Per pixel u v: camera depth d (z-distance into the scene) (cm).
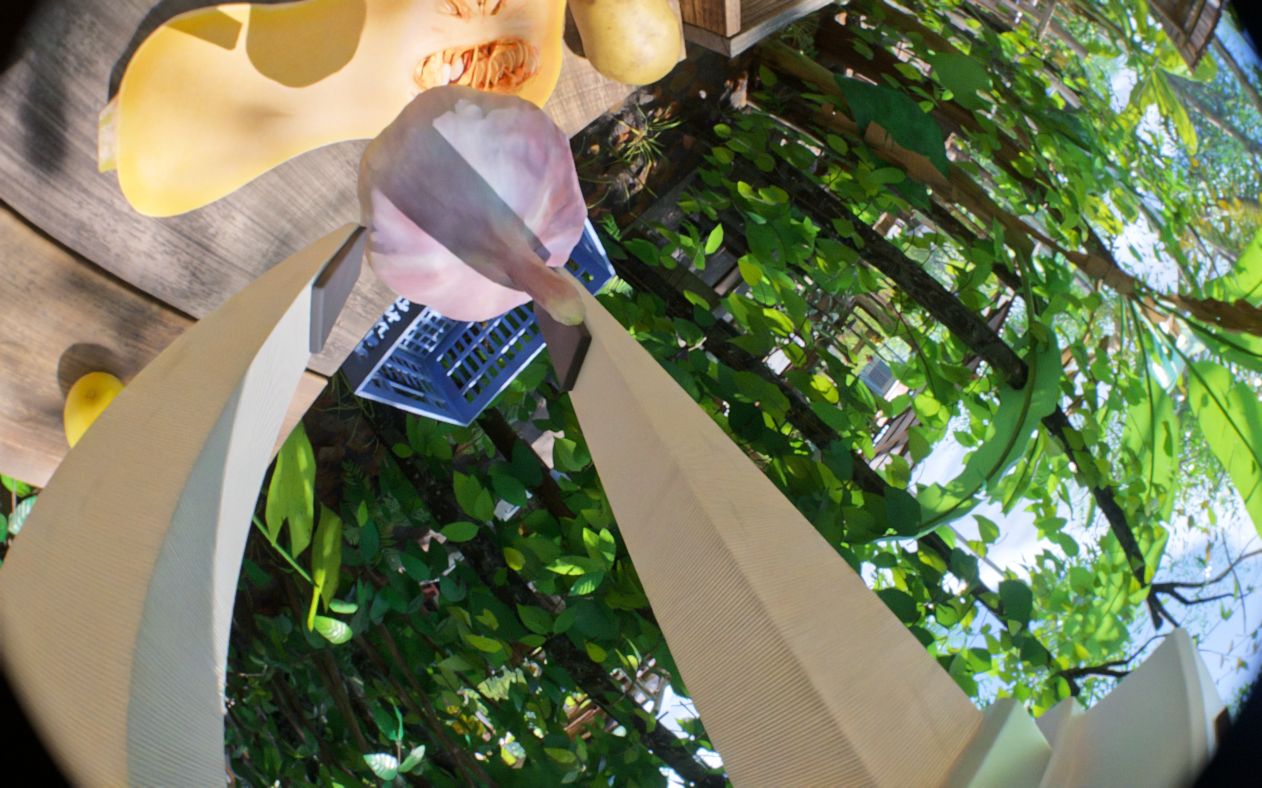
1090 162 108.7
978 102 139.9
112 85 5.4
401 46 13.9
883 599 90.7
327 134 14.3
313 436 132.2
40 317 6.2
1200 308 63.1
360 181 7.1
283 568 83.1
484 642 83.8
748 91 178.5
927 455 108.9
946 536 123.3
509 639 109.0
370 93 14.6
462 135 6.9
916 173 118.2
